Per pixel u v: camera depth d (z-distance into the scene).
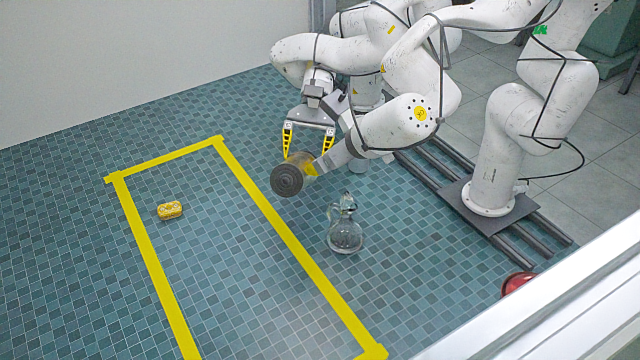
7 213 1.248
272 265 1.103
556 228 1.133
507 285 0.957
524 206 1.178
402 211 1.213
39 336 0.989
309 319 1.000
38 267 1.118
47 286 1.079
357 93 1.466
